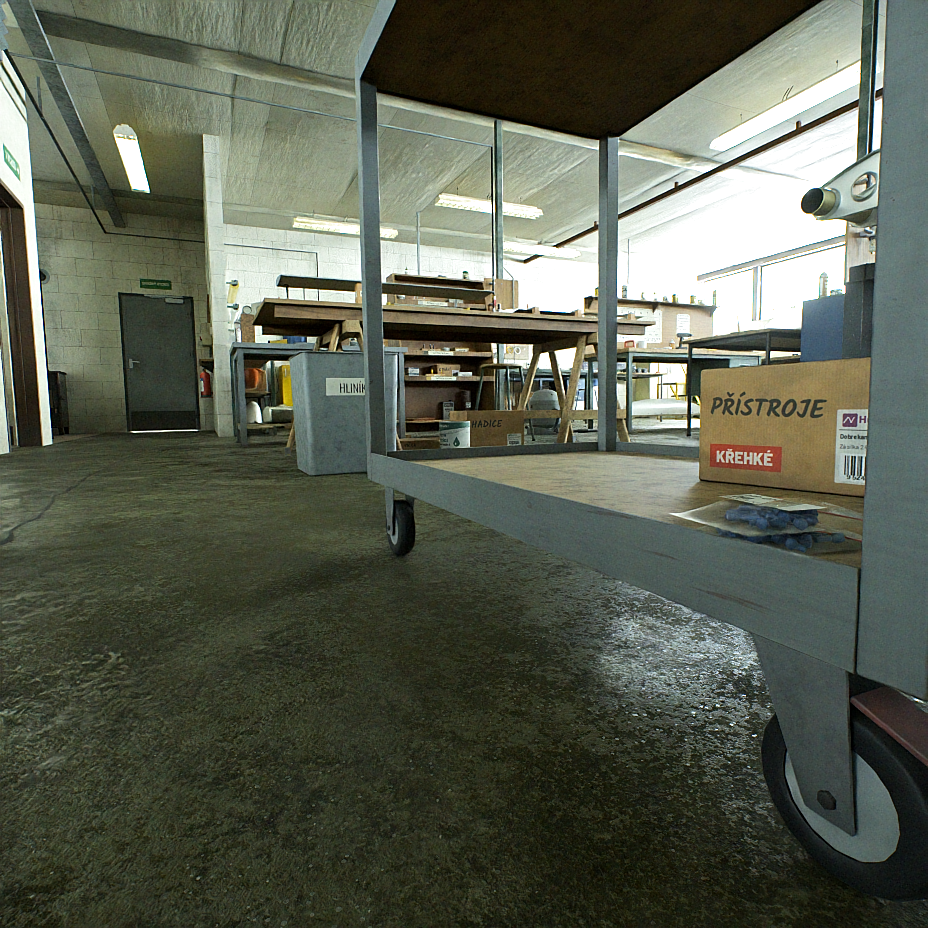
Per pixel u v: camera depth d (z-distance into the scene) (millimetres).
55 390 7621
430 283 5692
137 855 339
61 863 334
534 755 430
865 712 289
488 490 601
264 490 1917
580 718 480
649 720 476
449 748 441
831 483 596
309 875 322
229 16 4246
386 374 2404
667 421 9590
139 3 4092
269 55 4721
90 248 8203
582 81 996
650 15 831
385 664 588
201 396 8745
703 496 601
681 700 507
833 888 308
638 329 3651
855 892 305
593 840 345
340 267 9660
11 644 656
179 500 1726
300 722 481
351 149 6418
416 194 7782
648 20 842
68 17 4217
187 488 2000
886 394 246
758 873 319
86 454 3826
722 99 5496
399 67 947
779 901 300
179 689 542
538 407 6063
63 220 8050
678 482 713
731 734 453
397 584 858
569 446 1229
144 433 7861
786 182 7576
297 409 2487
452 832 353
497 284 5914
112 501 1728
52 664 601
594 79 991
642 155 6690
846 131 6185
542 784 397
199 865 331
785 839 343
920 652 239
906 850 276
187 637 668
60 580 908
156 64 4808
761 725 465
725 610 329
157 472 2567
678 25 854
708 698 510
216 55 4686
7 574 947
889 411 245
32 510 1587
